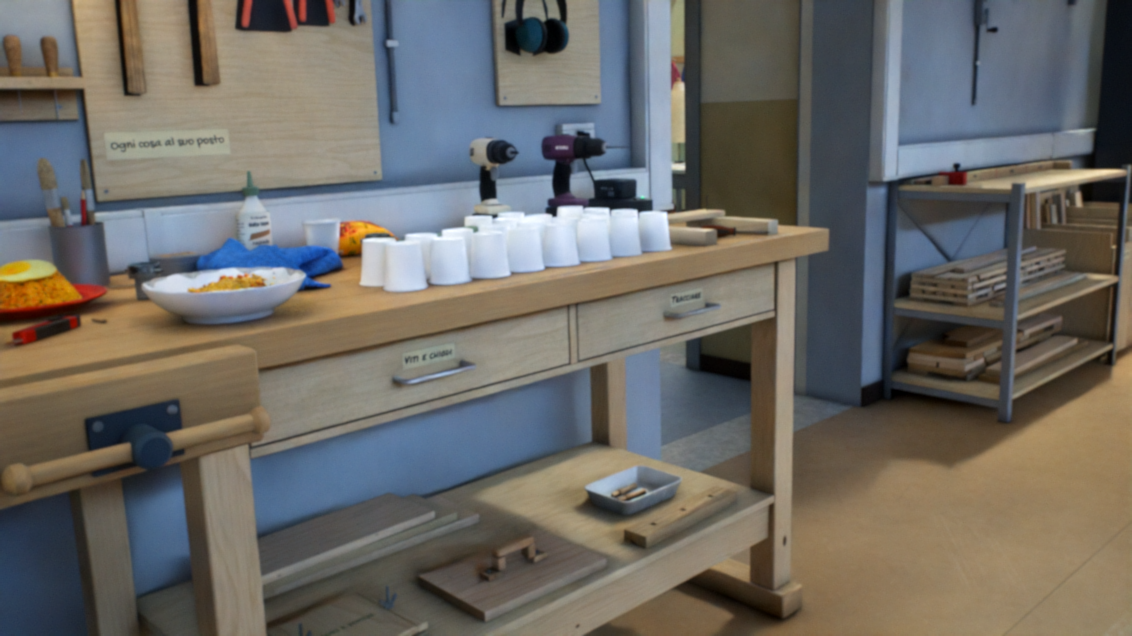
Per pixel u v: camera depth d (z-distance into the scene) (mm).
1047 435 3495
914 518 2826
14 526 1797
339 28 2110
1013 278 3542
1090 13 5045
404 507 2103
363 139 2183
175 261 1732
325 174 2129
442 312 1458
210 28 1862
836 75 3747
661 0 2728
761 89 4056
